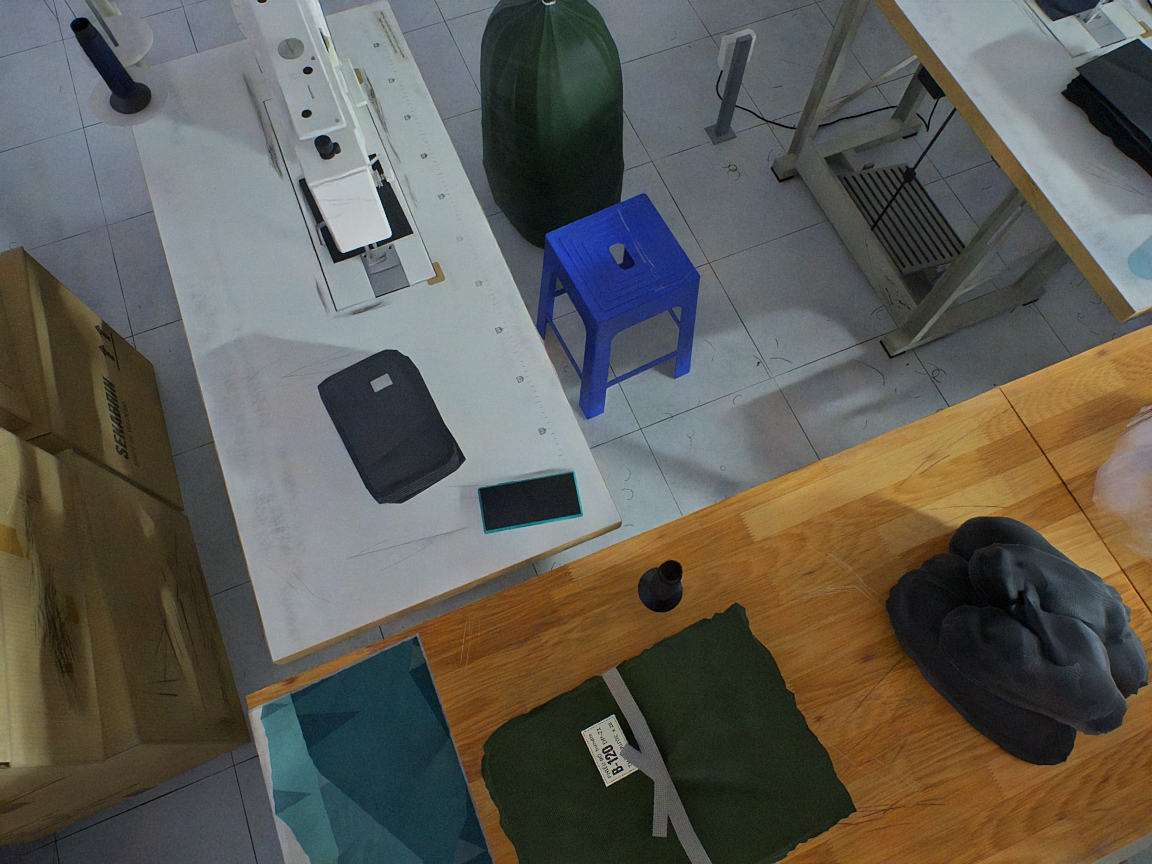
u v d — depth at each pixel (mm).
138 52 1328
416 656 1121
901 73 2528
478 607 1147
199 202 1410
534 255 2268
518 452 1236
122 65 1236
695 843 997
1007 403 1271
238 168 1438
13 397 1443
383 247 1374
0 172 2369
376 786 1058
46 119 2445
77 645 1326
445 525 1192
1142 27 1573
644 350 2156
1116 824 1045
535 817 1005
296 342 1306
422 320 1323
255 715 1086
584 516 1198
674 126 2444
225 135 1466
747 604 1150
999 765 1072
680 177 2372
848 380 2125
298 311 1328
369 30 1564
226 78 1517
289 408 1262
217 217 1398
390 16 1578
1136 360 1300
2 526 1229
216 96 1500
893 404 2099
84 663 1331
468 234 1387
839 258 2268
